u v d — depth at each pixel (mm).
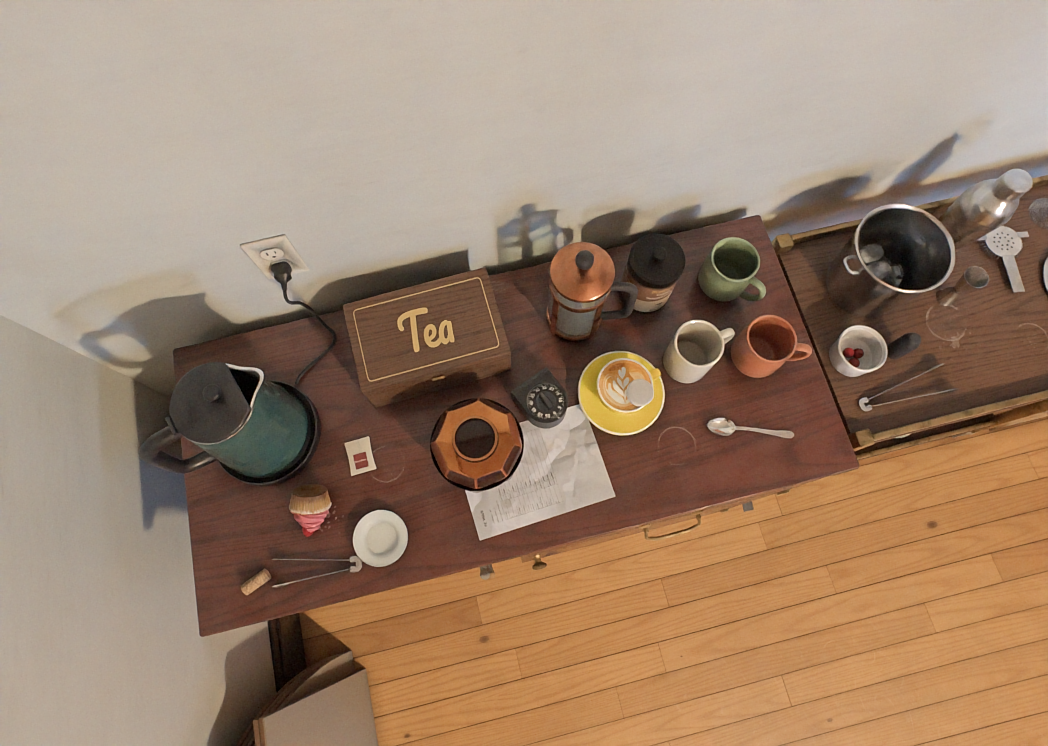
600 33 732
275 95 702
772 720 1760
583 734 1755
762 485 1070
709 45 793
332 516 1063
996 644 1810
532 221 1092
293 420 1020
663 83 839
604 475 1077
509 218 1064
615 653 1813
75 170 735
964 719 1757
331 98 725
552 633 1830
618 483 1074
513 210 1044
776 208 1272
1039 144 1293
